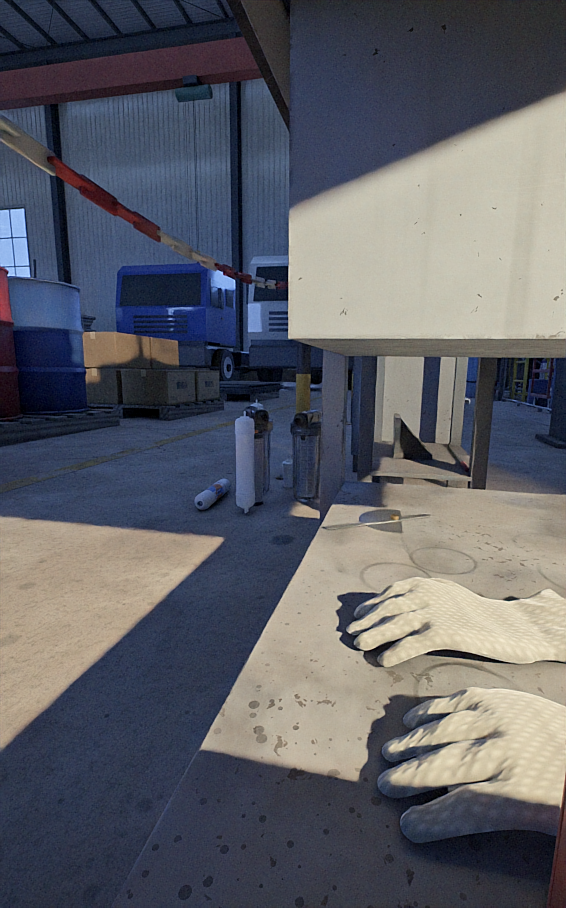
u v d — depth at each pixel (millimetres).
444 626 382
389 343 508
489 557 606
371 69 404
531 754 254
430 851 232
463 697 301
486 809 232
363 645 393
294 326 459
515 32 376
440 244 417
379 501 861
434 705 304
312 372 15016
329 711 326
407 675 366
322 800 258
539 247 400
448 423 1821
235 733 305
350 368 9443
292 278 451
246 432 1294
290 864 224
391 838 238
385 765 282
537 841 238
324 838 237
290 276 451
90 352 3879
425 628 388
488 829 228
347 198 427
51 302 2898
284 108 670
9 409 2596
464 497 899
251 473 1328
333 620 446
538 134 385
